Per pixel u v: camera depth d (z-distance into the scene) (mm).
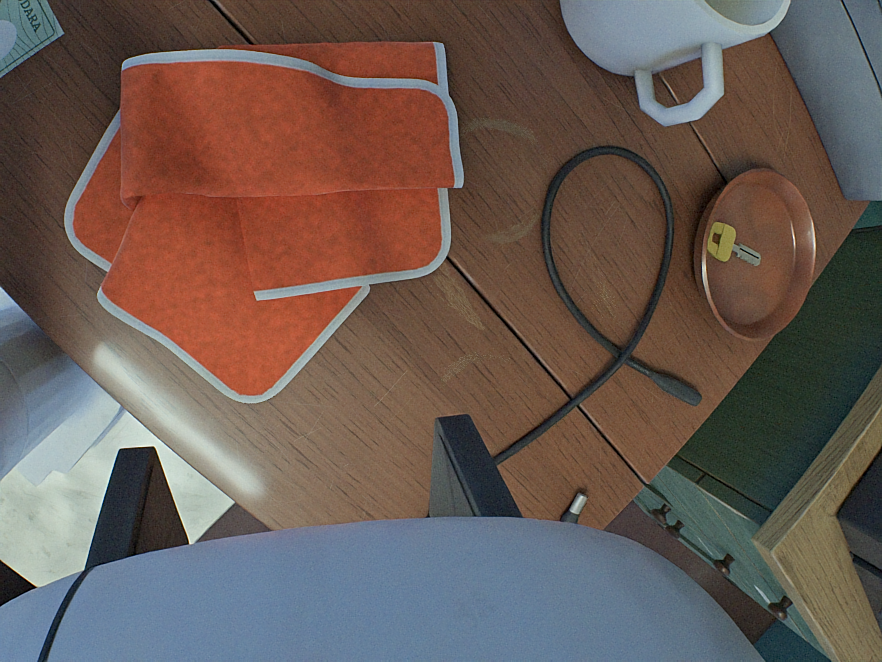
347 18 228
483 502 52
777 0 193
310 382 255
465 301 270
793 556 417
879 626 504
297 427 257
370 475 272
